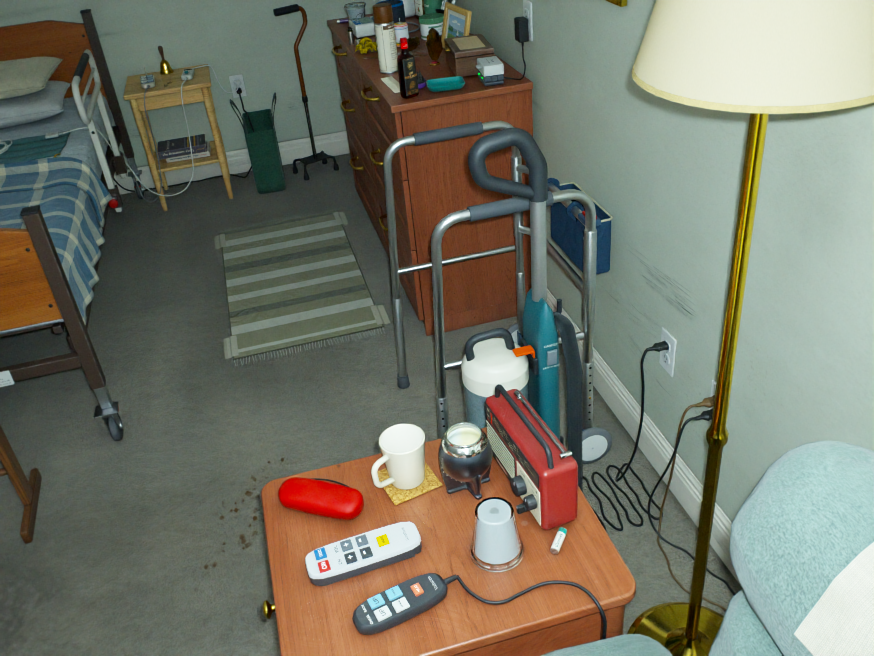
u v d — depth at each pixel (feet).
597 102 7.173
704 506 5.083
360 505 4.654
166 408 9.007
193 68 13.334
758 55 3.136
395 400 8.774
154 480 8.041
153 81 12.670
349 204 13.134
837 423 4.873
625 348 7.753
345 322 10.137
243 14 13.398
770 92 3.157
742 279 4.177
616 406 8.176
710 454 4.851
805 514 2.556
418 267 8.232
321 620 4.124
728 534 6.456
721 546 6.597
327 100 14.481
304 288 10.939
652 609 6.244
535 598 4.124
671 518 7.062
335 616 4.137
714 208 5.687
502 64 8.320
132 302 11.065
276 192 13.802
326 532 4.619
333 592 4.264
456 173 8.768
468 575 4.281
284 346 9.804
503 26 9.144
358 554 4.349
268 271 11.429
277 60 13.910
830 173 4.461
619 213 7.228
